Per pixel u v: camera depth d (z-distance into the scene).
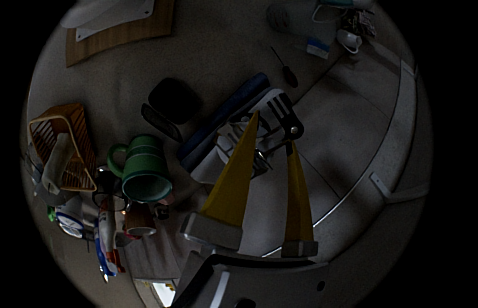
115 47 0.108
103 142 0.191
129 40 0.105
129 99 0.177
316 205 0.240
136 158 0.176
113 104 0.165
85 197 0.227
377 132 0.188
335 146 0.263
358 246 0.110
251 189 0.352
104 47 0.088
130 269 0.498
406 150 0.100
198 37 0.163
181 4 0.108
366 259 0.055
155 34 0.119
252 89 0.228
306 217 0.069
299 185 0.086
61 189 0.098
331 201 0.222
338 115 0.281
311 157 0.293
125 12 0.060
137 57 0.140
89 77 0.108
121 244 0.597
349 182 0.210
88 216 0.274
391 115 0.155
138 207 0.312
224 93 0.259
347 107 0.268
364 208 0.163
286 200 0.288
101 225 0.194
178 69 0.188
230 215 0.051
